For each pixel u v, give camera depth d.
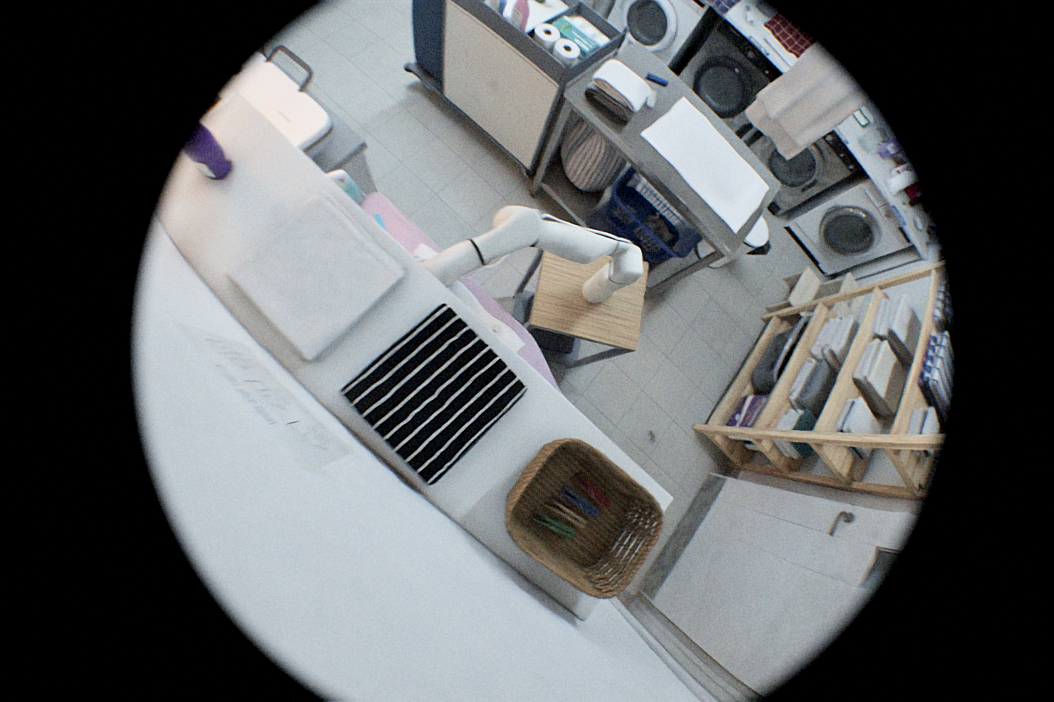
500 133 2.059
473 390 0.536
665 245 1.956
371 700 0.137
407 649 0.196
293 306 0.498
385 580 0.249
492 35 1.515
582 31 1.540
